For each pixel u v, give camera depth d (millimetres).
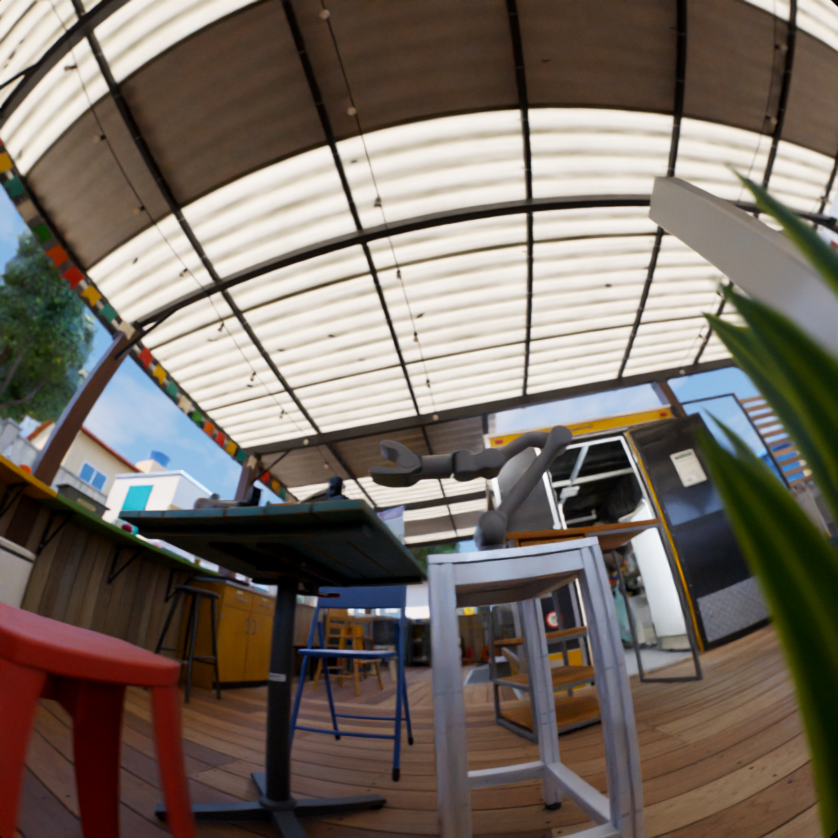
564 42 1070
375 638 5484
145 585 1800
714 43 797
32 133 851
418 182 1830
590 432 2949
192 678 1698
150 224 1698
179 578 2147
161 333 2481
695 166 1564
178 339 2541
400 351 2862
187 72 1015
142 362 2673
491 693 2101
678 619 1865
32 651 127
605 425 2953
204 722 983
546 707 600
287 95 1284
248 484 3394
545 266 2365
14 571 710
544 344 3013
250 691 1921
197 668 1748
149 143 1274
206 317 2443
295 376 3067
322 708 1685
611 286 2467
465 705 1772
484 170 1776
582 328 2855
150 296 2150
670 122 1352
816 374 81
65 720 468
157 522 616
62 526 1168
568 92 1326
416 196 1879
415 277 2383
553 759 507
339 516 548
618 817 215
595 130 1481
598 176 1735
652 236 2073
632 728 302
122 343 1939
